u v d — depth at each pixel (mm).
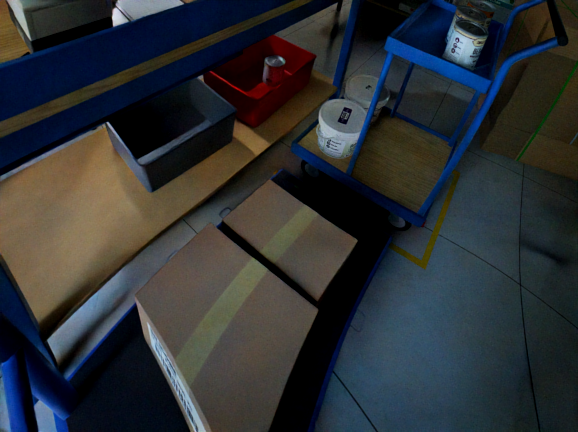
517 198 1339
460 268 1022
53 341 721
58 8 508
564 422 758
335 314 739
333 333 702
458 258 1057
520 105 1479
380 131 1435
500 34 1075
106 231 775
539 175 1482
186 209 899
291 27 2606
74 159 947
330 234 778
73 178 887
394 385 741
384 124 1482
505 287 979
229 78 1549
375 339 810
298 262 692
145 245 771
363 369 754
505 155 1588
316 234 773
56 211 791
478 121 837
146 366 611
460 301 924
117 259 721
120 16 711
